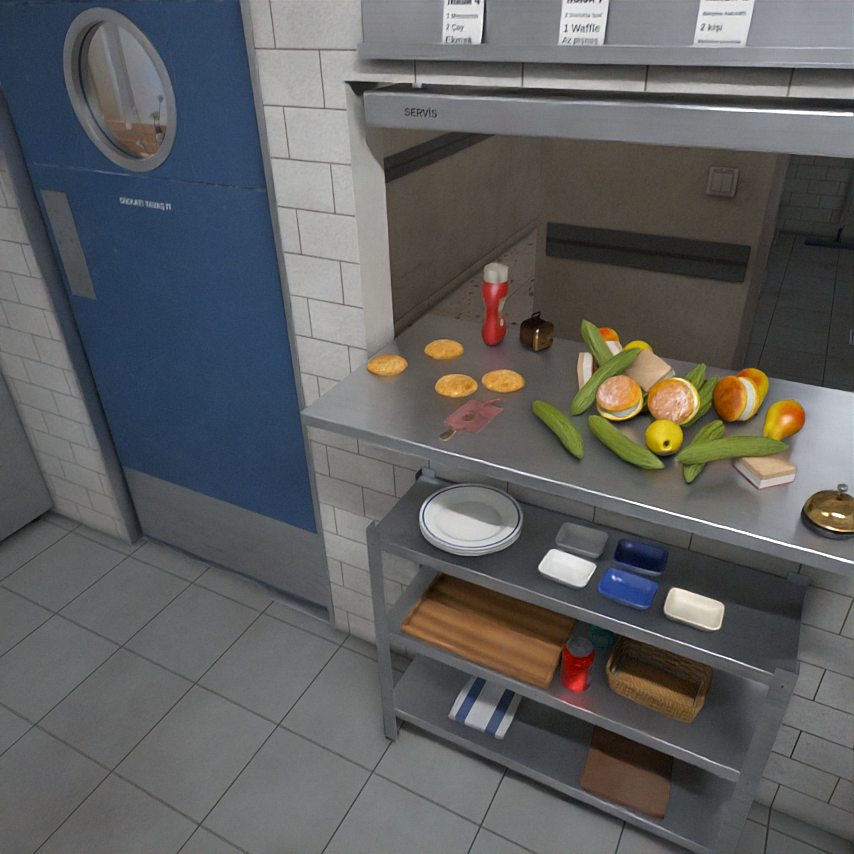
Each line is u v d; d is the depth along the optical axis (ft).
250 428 6.533
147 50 5.010
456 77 3.964
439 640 5.232
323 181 4.707
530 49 3.608
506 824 5.514
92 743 6.198
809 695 4.869
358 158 4.601
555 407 4.597
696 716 4.725
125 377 7.071
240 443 6.712
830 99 3.502
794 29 3.138
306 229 4.965
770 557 4.496
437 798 5.703
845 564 3.351
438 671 6.196
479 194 15.187
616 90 3.972
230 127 5.011
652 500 3.759
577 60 3.530
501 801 5.669
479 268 16.026
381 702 6.477
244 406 6.421
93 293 6.651
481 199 15.336
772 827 5.444
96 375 7.294
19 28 5.493
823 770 5.131
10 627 7.357
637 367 4.681
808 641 4.664
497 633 5.342
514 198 17.003
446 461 4.232
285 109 4.578
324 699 6.520
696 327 8.088
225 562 7.869
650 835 5.416
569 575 4.565
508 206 16.782
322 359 5.497
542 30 3.618
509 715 5.757
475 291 14.970
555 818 5.544
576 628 5.389
